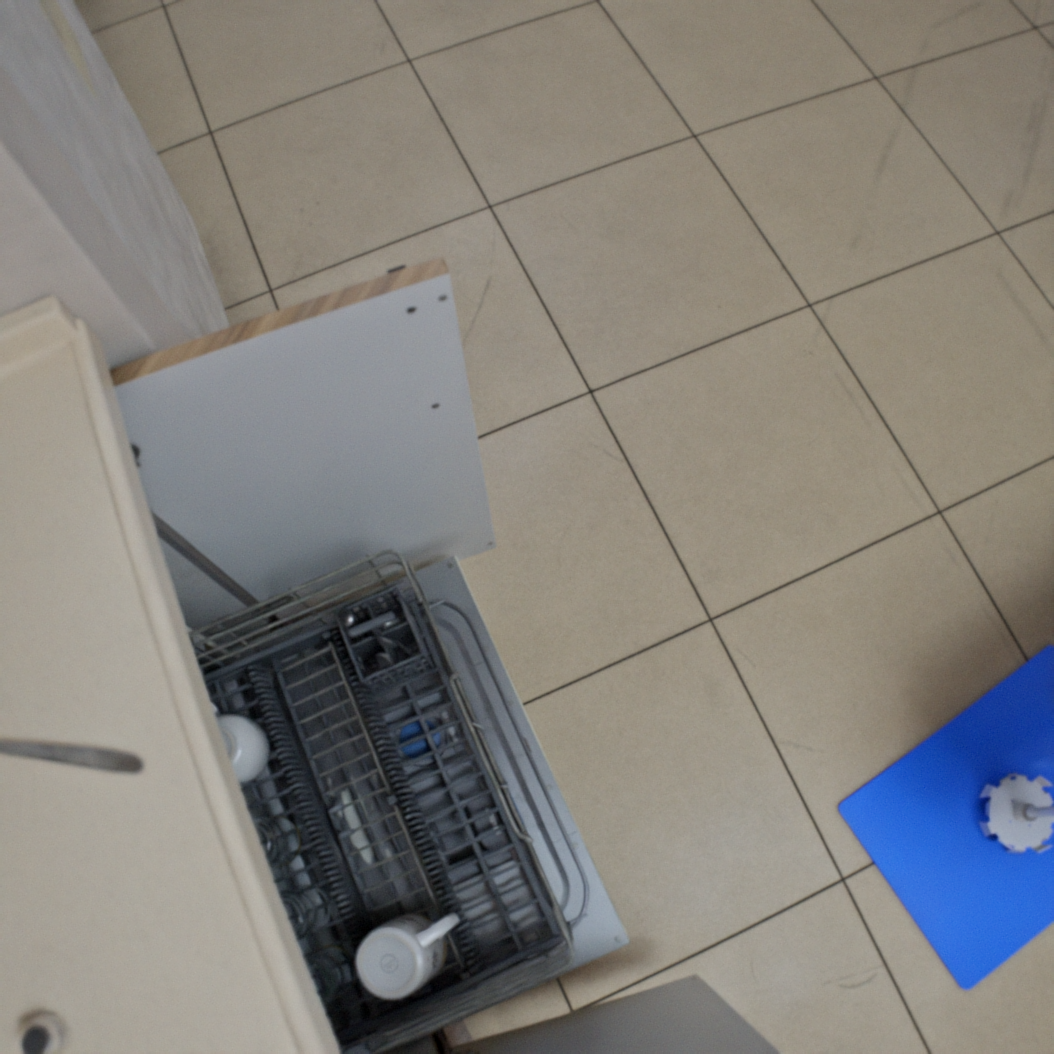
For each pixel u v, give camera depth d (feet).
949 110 5.913
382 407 2.766
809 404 5.166
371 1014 3.398
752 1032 2.622
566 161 5.771
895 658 4.674
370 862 3.575
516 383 5.233
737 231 5.570
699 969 4.190
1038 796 4.281
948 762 4.463
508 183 5.716
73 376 2.023
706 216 5.610
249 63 6.135
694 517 4.949
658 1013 3.245
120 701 1.773
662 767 4.515
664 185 5.695
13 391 2.014
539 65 6.064
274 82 6.064
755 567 4.851
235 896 1.649
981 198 5.658
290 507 3.179
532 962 3.459
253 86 6.057
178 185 5.776
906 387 5.197
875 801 4.409
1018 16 6.231
